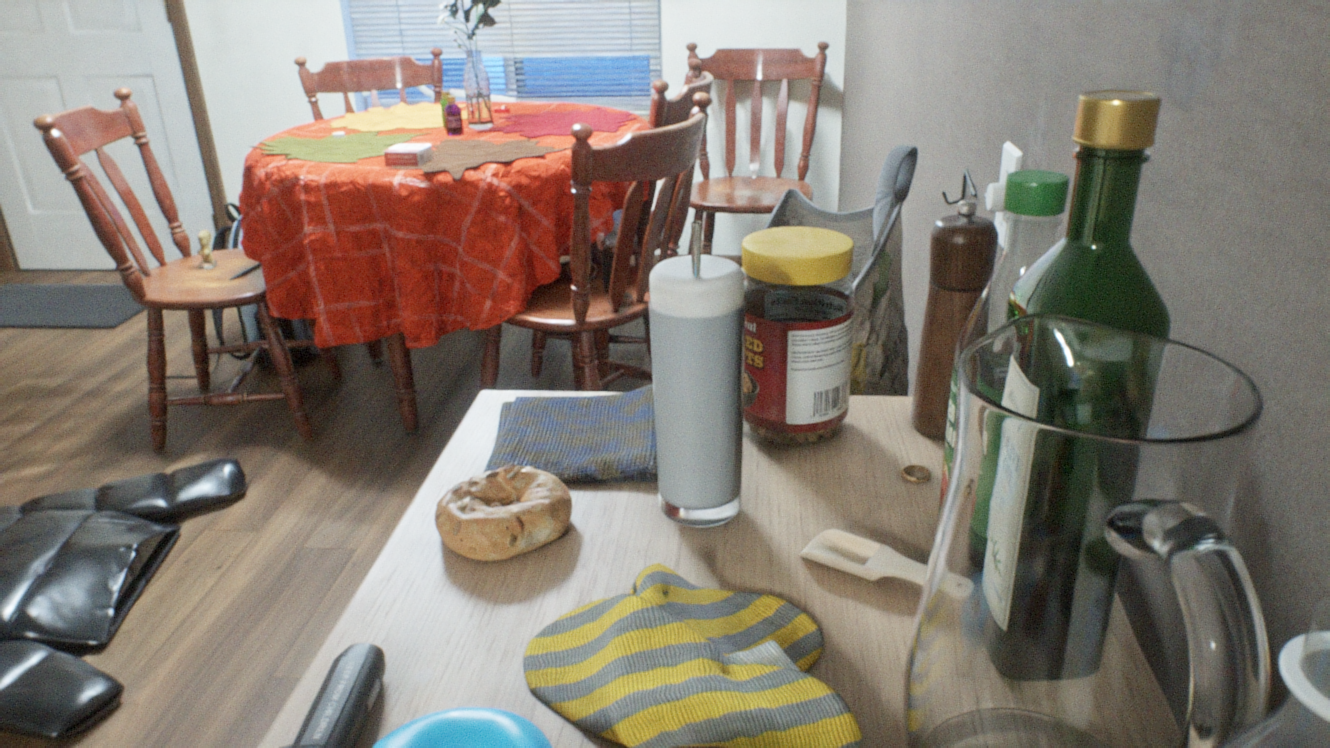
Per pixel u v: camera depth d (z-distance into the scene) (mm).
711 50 3544
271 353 2571
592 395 834
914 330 1802
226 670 1829
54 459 2605
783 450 738
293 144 2595
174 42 3698
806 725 456
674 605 533
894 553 589
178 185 3933
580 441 746
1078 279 867
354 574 2098
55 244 4084
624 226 2177
